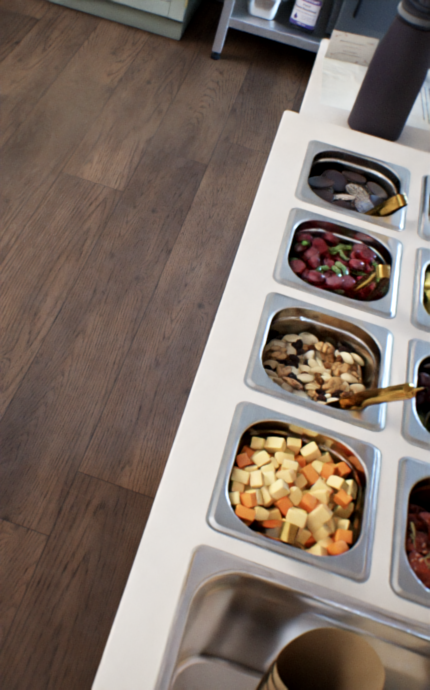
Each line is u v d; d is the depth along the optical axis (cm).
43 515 176.5
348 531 89.4
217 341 105.3
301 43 314.2
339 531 89.2
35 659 155.5
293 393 105.1
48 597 164.2
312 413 99.6
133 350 213.4
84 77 302.0
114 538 175.5
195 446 93.4
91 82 300.4
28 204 247.0
